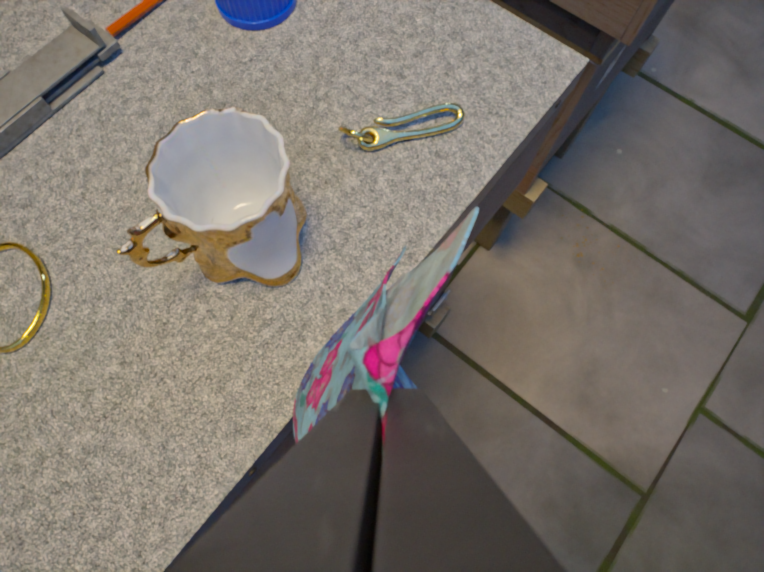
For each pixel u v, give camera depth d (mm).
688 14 1482
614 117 1359
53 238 289
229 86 325
